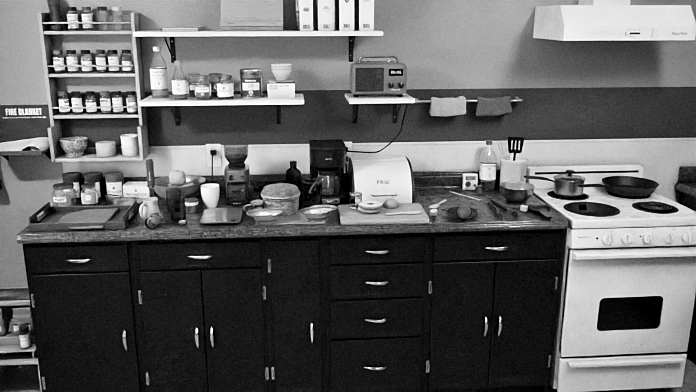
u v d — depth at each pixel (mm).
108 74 3102
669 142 3530
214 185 3120
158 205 3148
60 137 3225
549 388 3319
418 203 3109
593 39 2969
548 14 3120
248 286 2892
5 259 3396
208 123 3303
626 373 3133
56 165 3294
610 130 3485
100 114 3169
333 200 3124
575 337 3060
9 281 3428
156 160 3329
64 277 2813
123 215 2793
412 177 3175
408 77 3326
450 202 3196
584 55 3371
